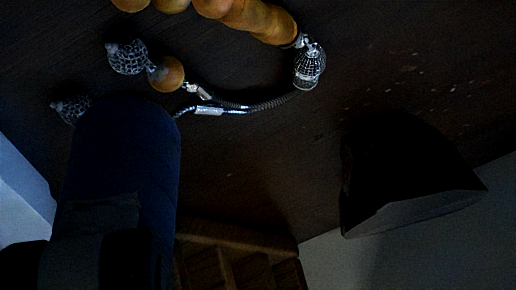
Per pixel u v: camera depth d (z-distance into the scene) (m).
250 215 0.438
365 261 0.529
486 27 0.316
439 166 0.346
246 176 0.388
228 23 0.250
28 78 0.268
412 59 0.324
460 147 0.425
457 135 0.409
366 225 0.354
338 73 0.319
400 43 0.310
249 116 0.333
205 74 0.294
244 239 0.440
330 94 0.333
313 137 0.367
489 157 0.450
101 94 0.289
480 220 0.498
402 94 0.351
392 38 0.305
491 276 0.491
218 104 0.312
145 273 0.110
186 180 0.375
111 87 0.286
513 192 0.491
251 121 0.337
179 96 0.304
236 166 0.375
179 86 0.276
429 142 0.351
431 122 0.386
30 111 0.287
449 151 0.349
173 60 0.273
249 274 0.448
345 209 0.359
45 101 0.284
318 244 0.546
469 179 0.351
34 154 0.316
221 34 0.274
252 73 0.302
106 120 0.143
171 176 0.140
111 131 0.140
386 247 0.524
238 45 0.283
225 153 0.359
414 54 0.321
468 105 0.379
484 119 0.399
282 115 0.340
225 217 0.431
